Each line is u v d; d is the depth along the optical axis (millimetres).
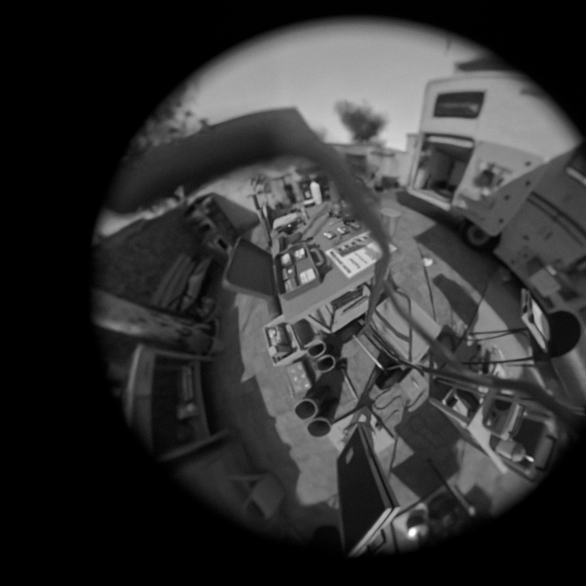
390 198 3216
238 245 289
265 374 757
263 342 930
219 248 1393
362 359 886
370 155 2976
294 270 432
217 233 1383
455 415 343
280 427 498
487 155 549
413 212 2552
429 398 640
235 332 954
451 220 2495
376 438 482
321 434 349
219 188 1357
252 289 271
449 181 2344
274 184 2300
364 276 432
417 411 600
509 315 944
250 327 1008
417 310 657
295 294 366
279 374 777
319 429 391
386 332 591
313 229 644
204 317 1012
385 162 3444
